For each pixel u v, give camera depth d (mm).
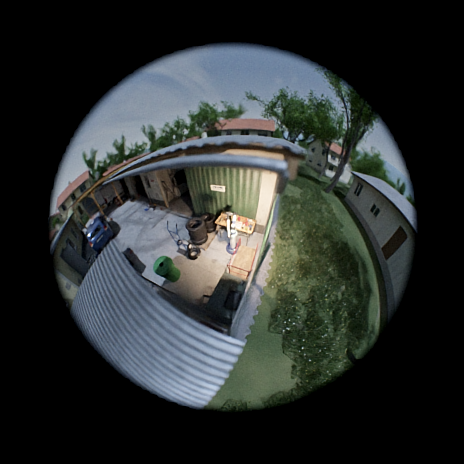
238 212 3577
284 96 4090
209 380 181
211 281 2682
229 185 3010
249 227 3112
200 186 3422
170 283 2531
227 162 636
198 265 3028
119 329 253
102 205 5406
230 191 3143
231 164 641
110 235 3298
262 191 2817
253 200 3046
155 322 431
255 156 571
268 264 3039
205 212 4251
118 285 529
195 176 3197
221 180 2976
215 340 422
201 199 3846
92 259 1682
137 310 454
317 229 3992
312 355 775
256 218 3558
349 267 2394
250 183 2718
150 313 475
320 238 3672
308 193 7006
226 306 1601
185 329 458
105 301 359
